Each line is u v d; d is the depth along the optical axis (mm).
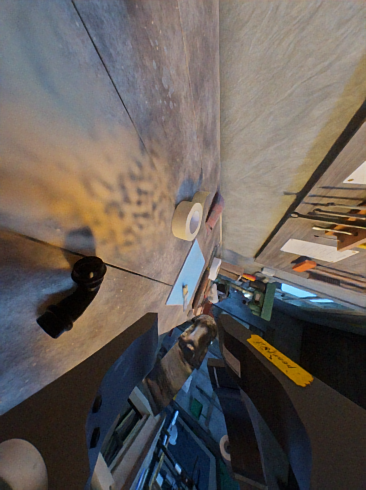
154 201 202
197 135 263
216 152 384
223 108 321
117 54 110
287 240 609
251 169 422
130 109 132
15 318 99
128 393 64
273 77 249
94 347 175
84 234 126
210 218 469
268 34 214
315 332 2407
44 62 79
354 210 361
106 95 111
